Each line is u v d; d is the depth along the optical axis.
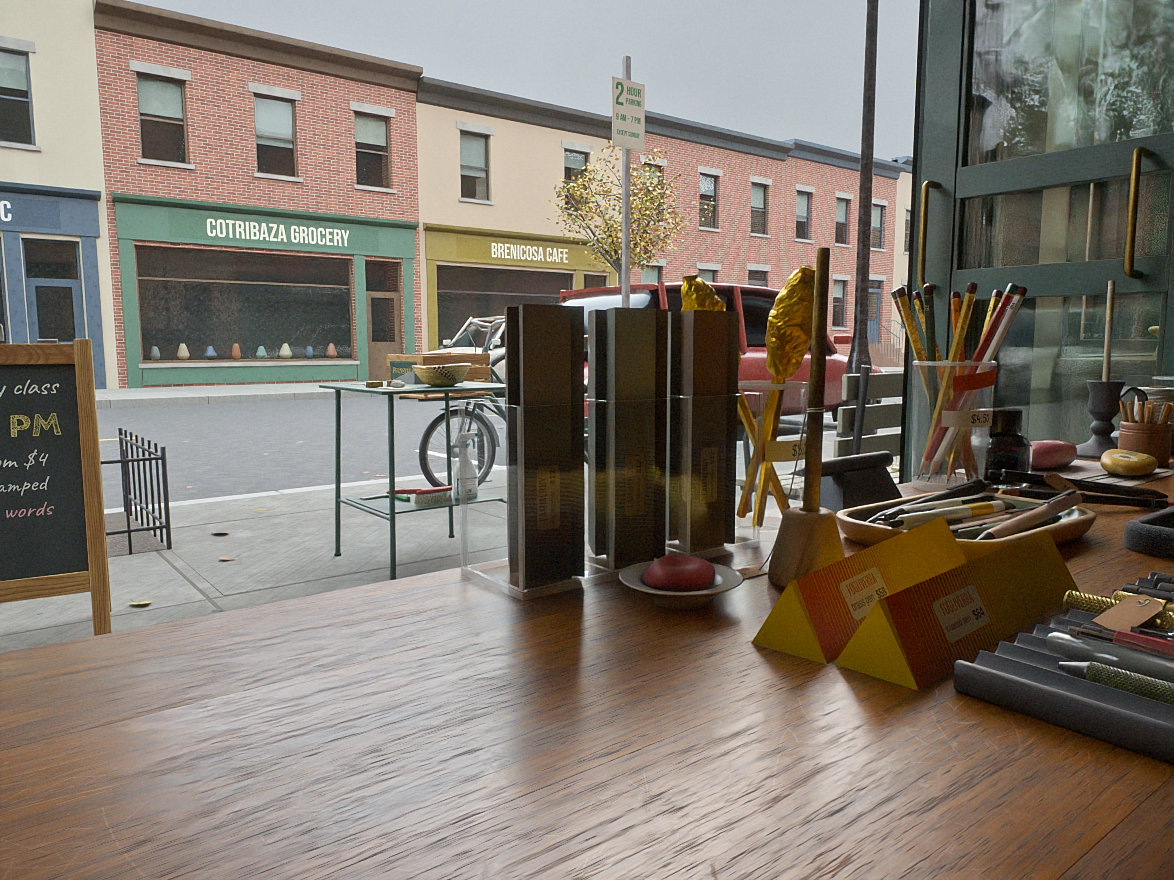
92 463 2.411
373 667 0.318
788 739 0.259
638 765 0.243
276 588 3.027
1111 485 0.658
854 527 0.506
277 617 0.376
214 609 2.779
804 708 0.281
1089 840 0.206
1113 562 0.468
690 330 0.467
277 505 4.581
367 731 0.265
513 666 0.318
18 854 0.201
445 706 0.283
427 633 0.355
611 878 0.192
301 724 0.270
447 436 3.734
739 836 0.208
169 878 0.192
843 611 0.344
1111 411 0.901
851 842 0.206
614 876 0.193
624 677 0.308
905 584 0.391
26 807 0.222
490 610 0.385
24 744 0.257
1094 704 0.258
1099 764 0.244
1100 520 0.580
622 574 0.402
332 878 0.192
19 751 0.252
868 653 0.309
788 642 0.331
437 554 3.507
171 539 3.790
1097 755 0.249
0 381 2.332
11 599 2.278
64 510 2.369
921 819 0.216
